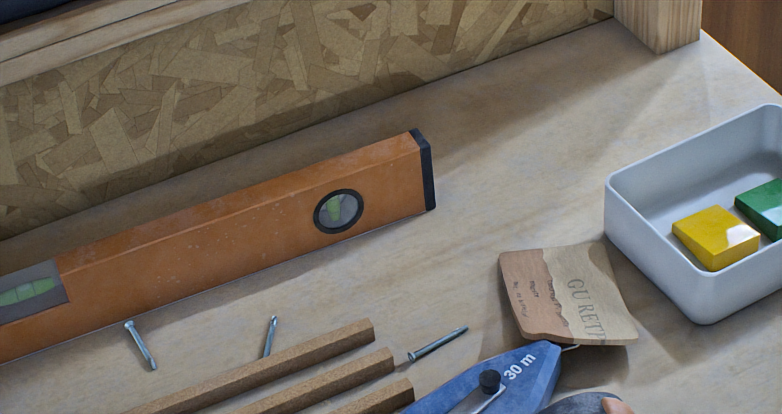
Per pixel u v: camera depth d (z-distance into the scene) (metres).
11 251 0.983
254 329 0.898
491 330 0.875
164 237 0.887
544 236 0.937
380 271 0.928
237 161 1.036
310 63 1.027
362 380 0.849
